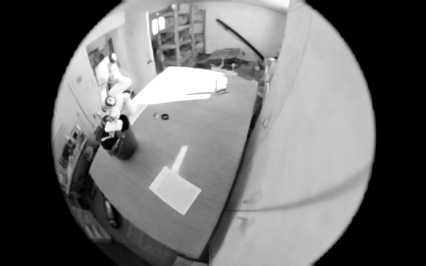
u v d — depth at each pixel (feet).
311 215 0.385
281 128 1.628
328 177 0.397
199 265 1.561
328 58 0.420
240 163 5.648
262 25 7.113
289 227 0.520
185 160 2.781
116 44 4.221
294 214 0.565
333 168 0.377
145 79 6.731
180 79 4.574
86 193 3.551
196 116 3.487
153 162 2.702
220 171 2.671
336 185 0.298
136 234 3.268
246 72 10.401
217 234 3.089
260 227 0.949
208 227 1.973
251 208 1.585
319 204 0.370
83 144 3.043
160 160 2.744
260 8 5.289
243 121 3.443
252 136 4.995
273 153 1.674
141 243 3.015
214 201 2.304
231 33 9.244
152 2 2.959
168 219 2.003
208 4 6.340
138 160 2.693
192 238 1.798
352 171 0.206
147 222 1.873
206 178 2.576
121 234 2.967
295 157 0.949
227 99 3.918
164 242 1.646
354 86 0.203
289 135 1.256
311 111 0.808
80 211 1.762
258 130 3.864
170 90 4.164
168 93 4.067
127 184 2.308
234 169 2.701
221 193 2.403
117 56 5.235
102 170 2.362
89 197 3.499
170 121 3.375
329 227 0.183
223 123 3.379
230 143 3.055
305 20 0.555
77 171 3.283
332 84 0.451
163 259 2.698
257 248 0.689
